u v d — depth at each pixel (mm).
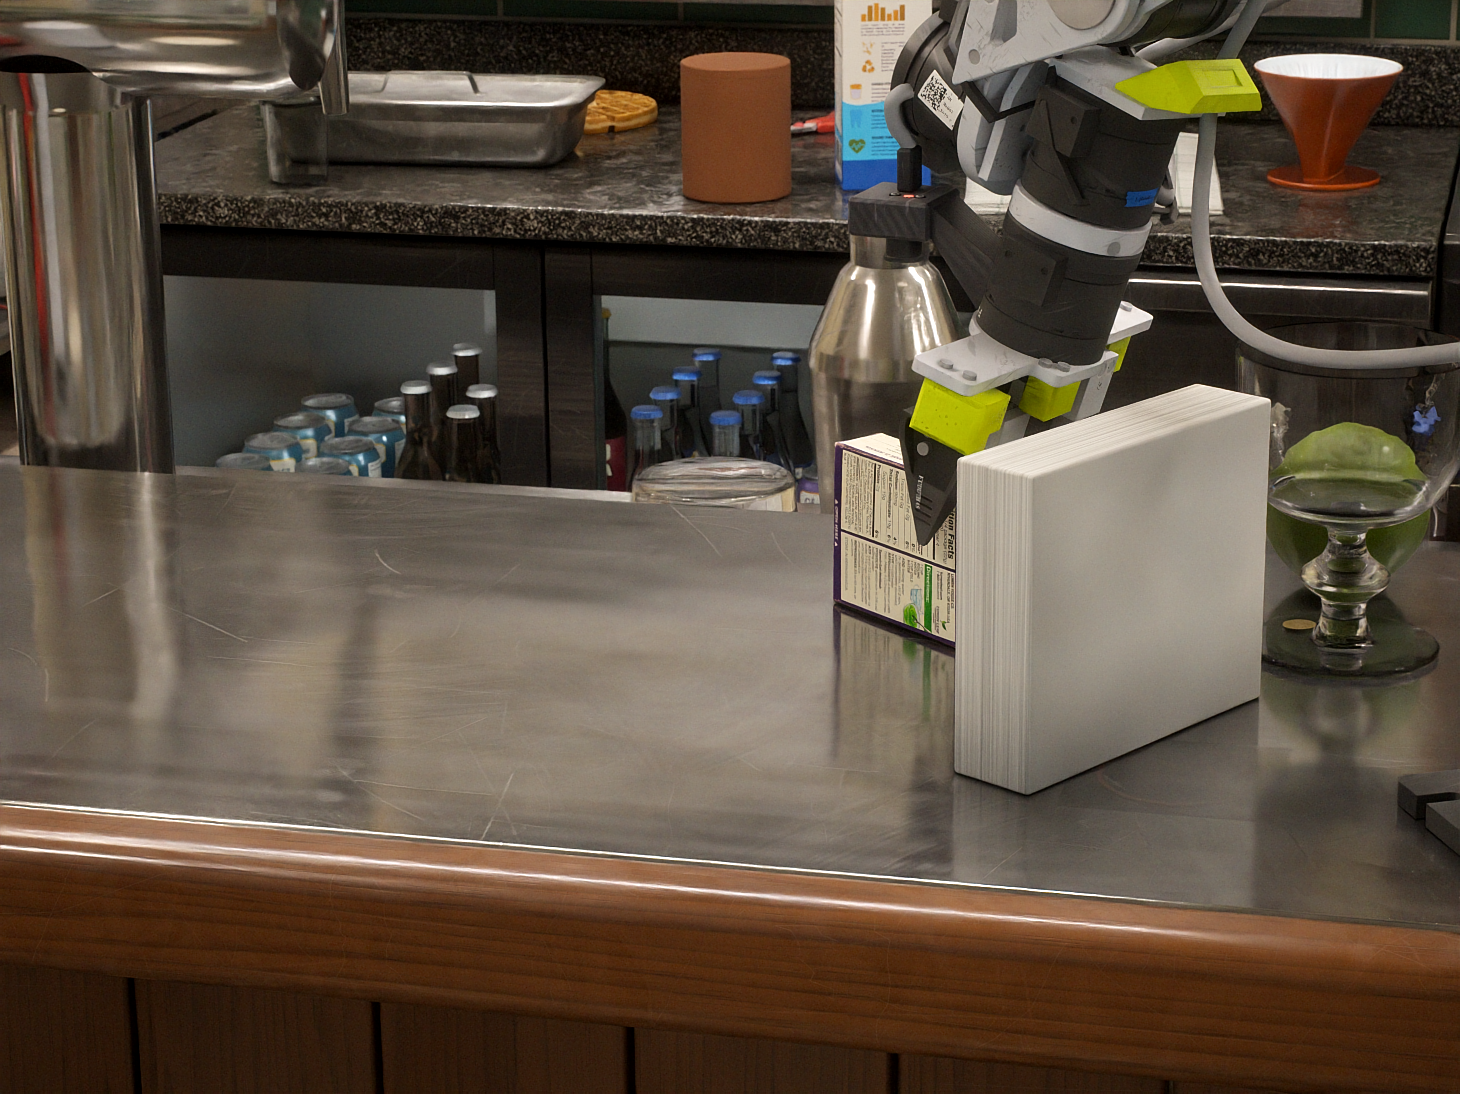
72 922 1213
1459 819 1195
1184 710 1308
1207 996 1113
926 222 1358
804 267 3020
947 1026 1140
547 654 1406
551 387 3114
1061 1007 1127
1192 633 1301
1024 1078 1469
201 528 1584
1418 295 2832
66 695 1365
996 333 1350
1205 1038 1118
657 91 3548
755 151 3020
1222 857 1189
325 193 3105
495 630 1436
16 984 1583
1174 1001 1116
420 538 1565
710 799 1247
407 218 3064
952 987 1135
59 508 1618
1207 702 1318
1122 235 1324
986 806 1237
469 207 3046
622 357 3572
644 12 3548
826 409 1792
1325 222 2929
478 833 1218
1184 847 1198
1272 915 1143
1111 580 1256
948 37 1333
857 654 1401
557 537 1564
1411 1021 1098
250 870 1192
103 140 1674
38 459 1725
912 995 1139
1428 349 1196
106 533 1578
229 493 1639
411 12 3612
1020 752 1243
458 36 3584
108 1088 1587
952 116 1352
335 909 1185
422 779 1270
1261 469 1312
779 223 2979
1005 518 1222
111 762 1291
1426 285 2852
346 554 1542
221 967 1204
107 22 1634
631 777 1270
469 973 1179
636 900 1159
